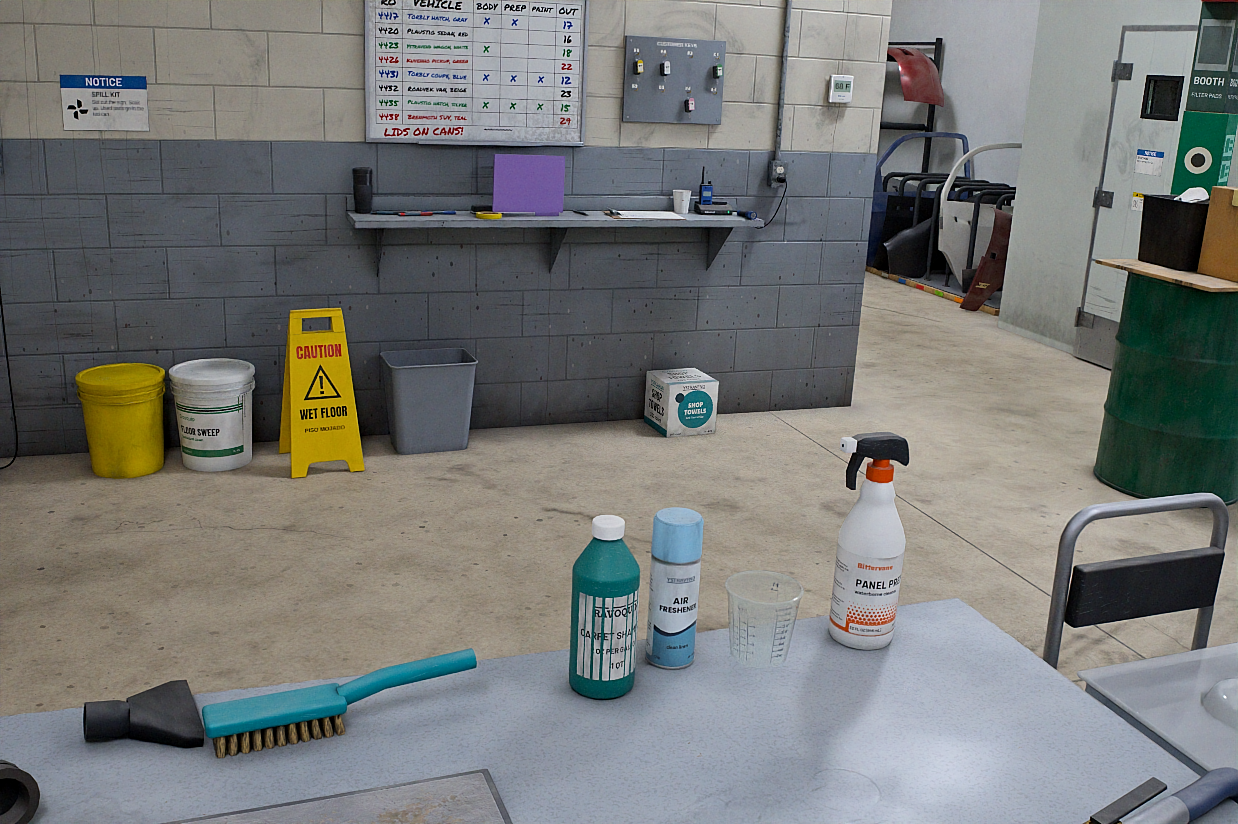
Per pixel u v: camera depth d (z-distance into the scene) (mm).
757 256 5144
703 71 4787
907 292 8628
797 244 5194
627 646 1363
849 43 4991
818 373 5431
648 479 4433
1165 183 6019
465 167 4595
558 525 3950
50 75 4001
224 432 4260
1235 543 4051
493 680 1408
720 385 5274
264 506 3988
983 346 6963
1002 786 1236
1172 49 5908
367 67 4341
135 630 3088
